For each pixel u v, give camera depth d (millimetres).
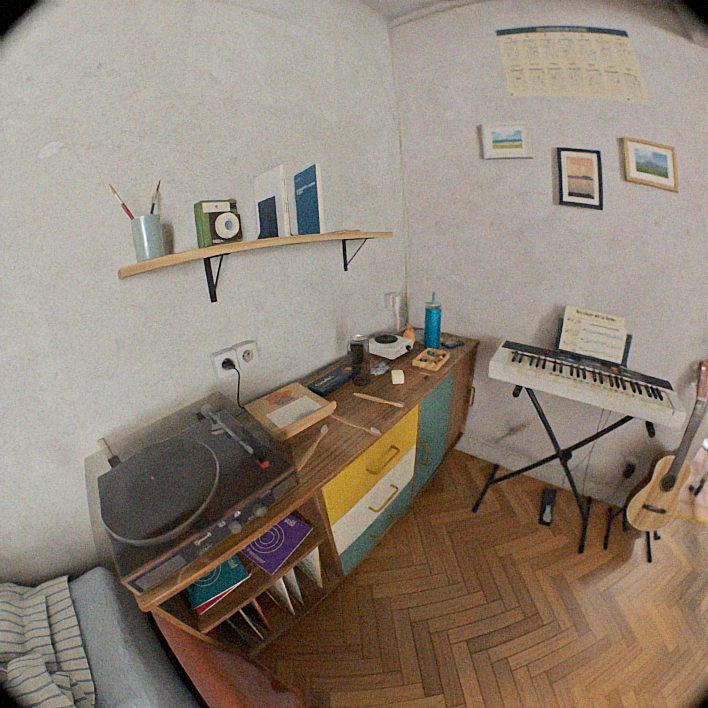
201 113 495
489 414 1428
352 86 826
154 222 446
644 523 705
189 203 581
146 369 606
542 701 319
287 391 915
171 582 331
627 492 947
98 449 514
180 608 394
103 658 200
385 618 780
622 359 809
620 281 782
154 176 481
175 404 690
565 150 704
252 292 812
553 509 1108
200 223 538
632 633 379
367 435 727
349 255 1097
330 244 1004
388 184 1167
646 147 463
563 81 550
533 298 1074
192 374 717
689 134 286
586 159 668
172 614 330
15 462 306
